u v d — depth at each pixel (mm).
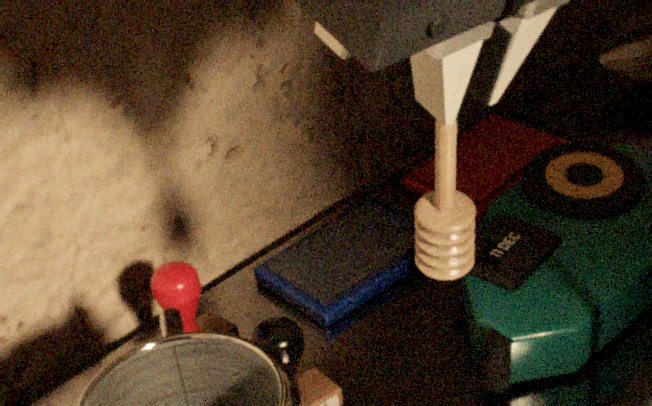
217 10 677
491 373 620
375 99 799
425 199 412
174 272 634
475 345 636
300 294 699
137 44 648
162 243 715
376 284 702
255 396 521
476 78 367
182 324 534
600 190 692
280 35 718
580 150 724
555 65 930
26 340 671
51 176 641
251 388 519
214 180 725
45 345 682
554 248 660
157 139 682
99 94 643
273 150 750
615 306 636
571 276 644
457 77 344
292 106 748
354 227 741
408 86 818
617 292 635
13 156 620
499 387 625
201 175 716
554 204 685
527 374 629
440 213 407
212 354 514
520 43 355
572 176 702
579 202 685
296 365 599
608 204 683
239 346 504
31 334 672
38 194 640
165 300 633
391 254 717
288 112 747
